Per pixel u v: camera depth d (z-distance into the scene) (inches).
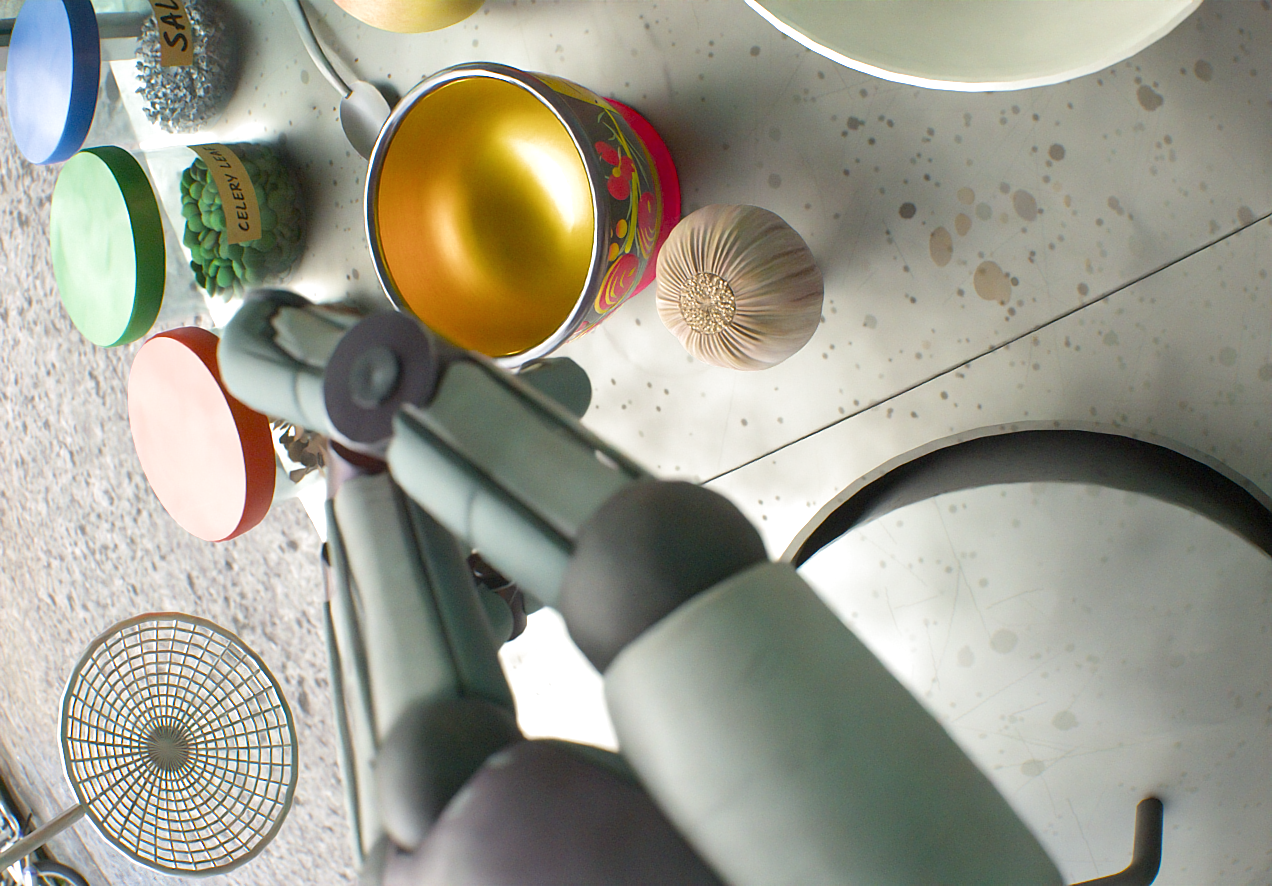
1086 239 9.89
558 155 12.27
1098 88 9.23
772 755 2.67
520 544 3.48
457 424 3.77
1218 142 8.65
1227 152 8.62
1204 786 8.67
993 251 10.54
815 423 12.49
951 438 11.42
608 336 13.76
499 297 12.87
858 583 10.78
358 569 4.24
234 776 13.09
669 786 2.81
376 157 11.35
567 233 12.69
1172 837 8.99
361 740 4.28
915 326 11.36
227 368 4.42
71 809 10.29
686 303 9.67
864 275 11.50
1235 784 8.52
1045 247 10.19
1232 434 9.55
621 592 3.19
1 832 161.26
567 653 16.22
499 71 10.03
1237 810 8.57
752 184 11.88
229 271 16.30
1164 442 9.97
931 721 2.90
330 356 4.06
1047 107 9.64
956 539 9.99
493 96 11.56
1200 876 8.94
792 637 2.96
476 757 3.11
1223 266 9.07
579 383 6.55
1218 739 8.53
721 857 2.63
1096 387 10.36
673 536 3.19
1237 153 8.56
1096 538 9.11
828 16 8.44
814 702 2.77
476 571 6.75
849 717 2.75
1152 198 9.31
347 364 4.01
